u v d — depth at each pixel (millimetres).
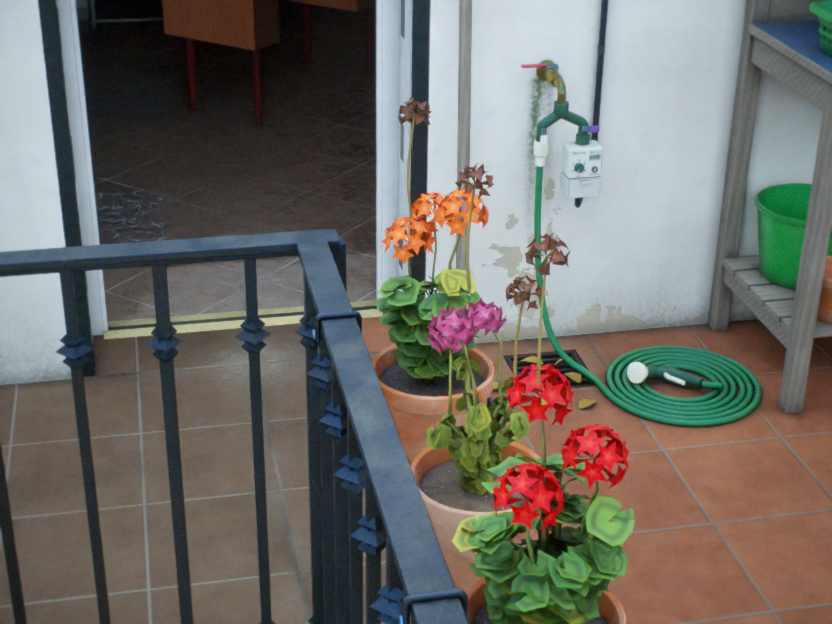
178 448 2016
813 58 3086
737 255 3656
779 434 3268
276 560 2801
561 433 3260
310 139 5119
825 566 2806
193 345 3636
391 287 1646
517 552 1214
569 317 3691
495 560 1228
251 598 2690
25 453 3151
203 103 5491
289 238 1910
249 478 3070
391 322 1685
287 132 5187
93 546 2064
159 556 2808
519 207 3513
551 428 3279
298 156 4952
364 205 4538
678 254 3673
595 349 3645
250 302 1937
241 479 3066
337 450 1775
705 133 3528
